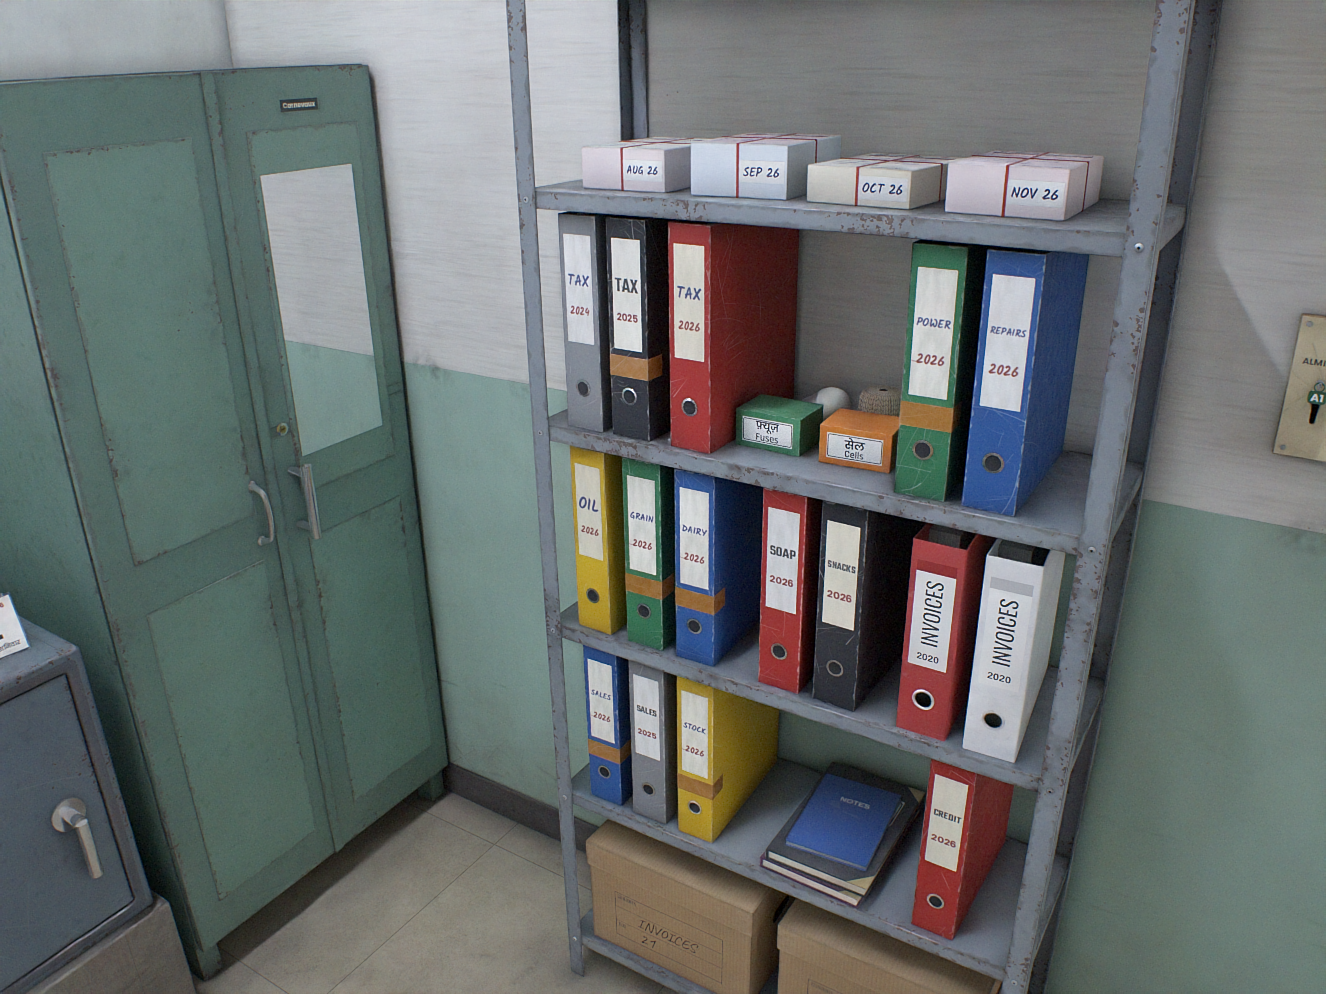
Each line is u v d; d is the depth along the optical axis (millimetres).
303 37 2162
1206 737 1637
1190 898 1746
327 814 2398
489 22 1901
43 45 1951
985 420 1345
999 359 1307
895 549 1621
